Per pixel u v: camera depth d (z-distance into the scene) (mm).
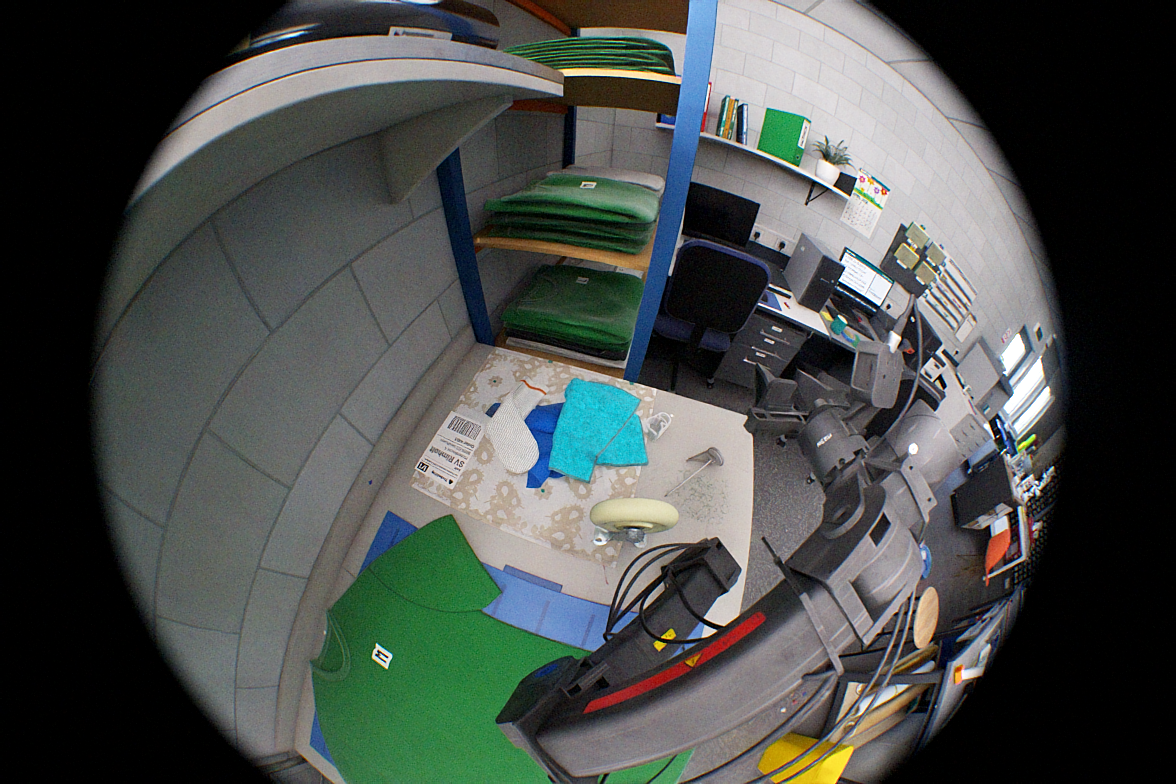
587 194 515
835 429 166
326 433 334
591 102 516
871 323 1297
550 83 181
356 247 296
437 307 540
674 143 260
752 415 202
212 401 130
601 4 201
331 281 277
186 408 91
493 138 455
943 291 785
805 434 193
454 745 177
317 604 272
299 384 269
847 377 1529
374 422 444
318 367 298
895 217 776
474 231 561
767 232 1385
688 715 71
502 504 465
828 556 91
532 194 438
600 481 499
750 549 1177
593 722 83
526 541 430
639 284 814
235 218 96
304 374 275
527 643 320
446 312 576
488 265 673
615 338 684
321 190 193
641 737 70
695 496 484
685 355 1989
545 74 164
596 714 89
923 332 895
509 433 541
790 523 1241
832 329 1145
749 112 846
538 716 99
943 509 1022
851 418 158
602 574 402
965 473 1171
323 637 250
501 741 199
